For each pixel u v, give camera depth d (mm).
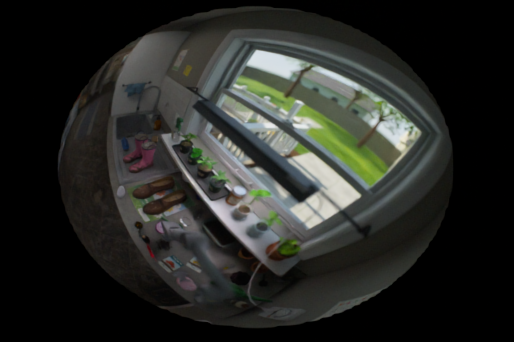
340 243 520
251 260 777
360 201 547
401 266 183
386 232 395
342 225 574
